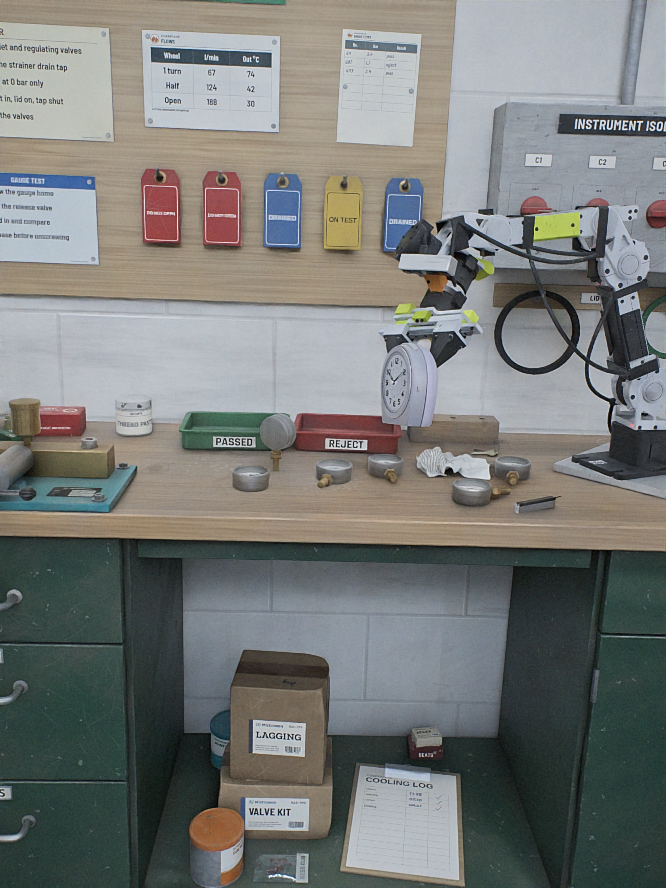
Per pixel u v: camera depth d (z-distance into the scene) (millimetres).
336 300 1746
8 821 1432
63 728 1388
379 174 1682
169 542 1329
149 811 1574
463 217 1327
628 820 1457
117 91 1633
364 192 1691
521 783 1791
